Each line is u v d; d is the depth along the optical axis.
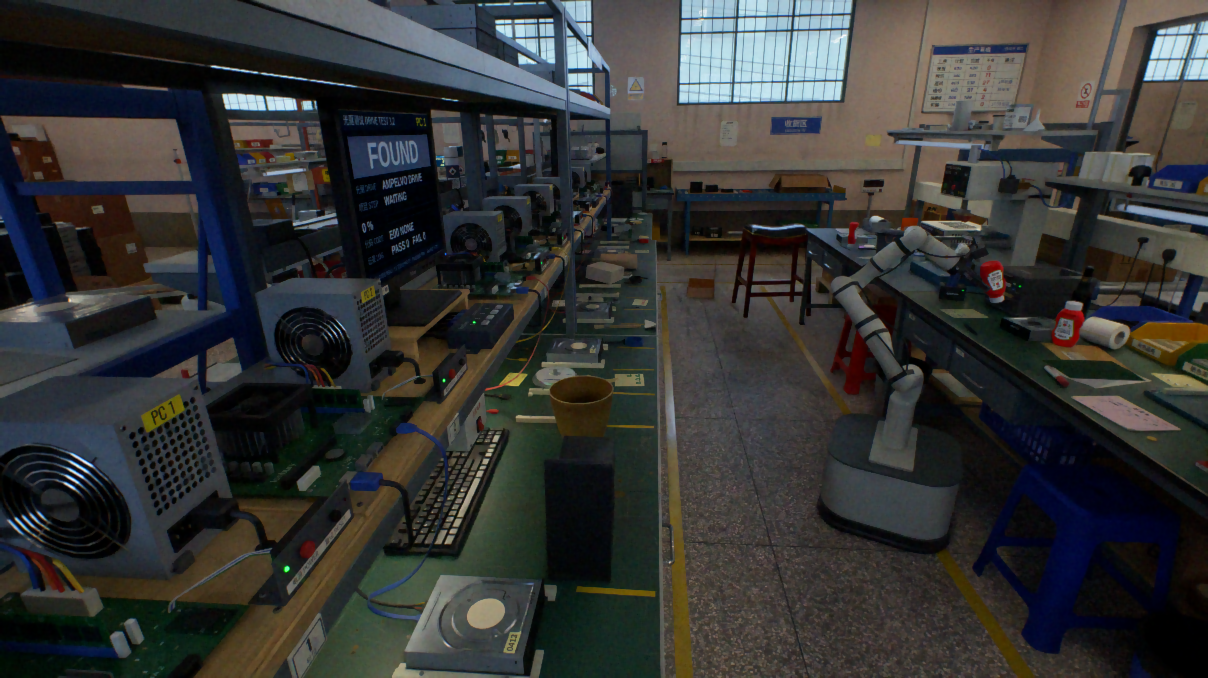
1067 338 1.933
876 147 6.876
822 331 4.364
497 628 0.812
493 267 1.421
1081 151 2.417
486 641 0.794
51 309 0.881
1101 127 2.366
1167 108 6.492
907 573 1.999
